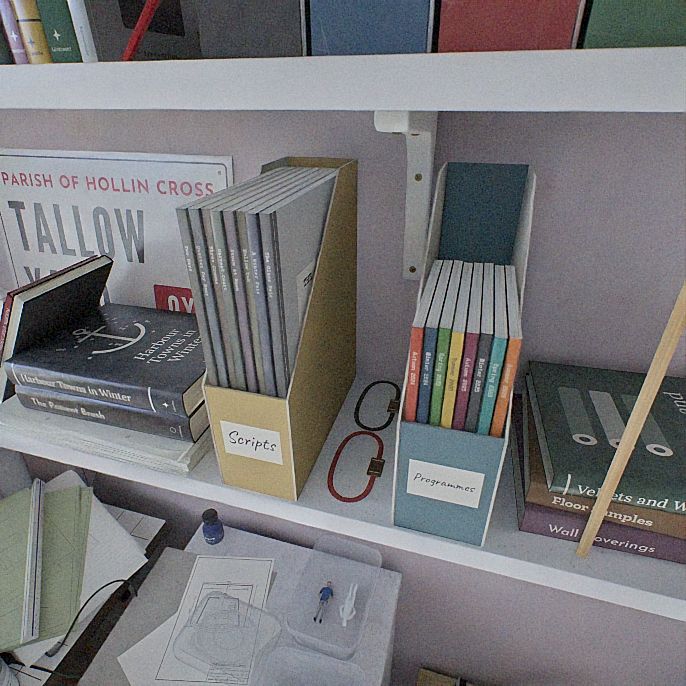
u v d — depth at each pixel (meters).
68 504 0.897
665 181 0.439
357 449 0.521
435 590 0.859
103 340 0.553
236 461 0.452
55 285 0.515
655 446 0.403
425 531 0.422
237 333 0.377
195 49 0.444
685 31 0.206
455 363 0.330
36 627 0.700
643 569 0.389
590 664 0.833
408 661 1.014
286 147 0.529
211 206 0.340
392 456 0.510
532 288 0.527
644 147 0.431
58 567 0.788
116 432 0.510
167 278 0.645
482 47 0.230
